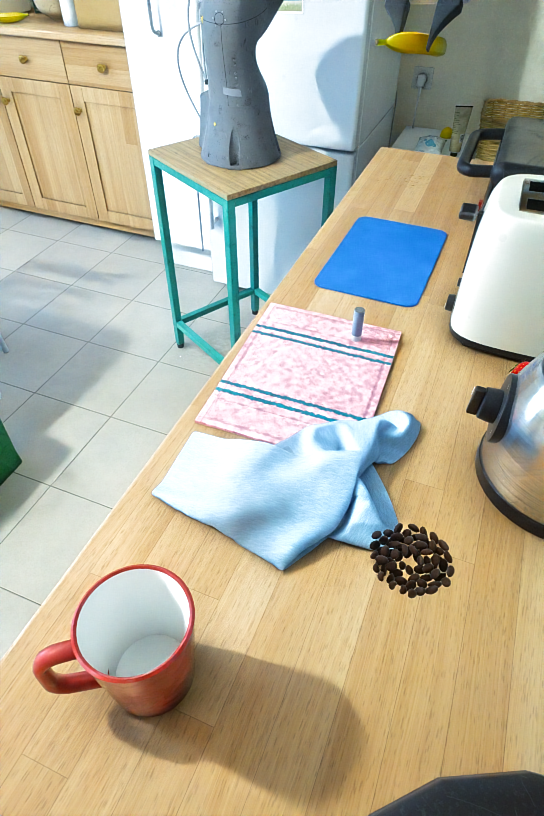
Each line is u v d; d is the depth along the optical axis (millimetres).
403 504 583
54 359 2189
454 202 1112
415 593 385
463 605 503
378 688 452
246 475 587
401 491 595
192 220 2435
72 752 419
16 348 2239
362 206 1099
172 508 579
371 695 448
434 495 592
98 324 2358
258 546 535
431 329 805
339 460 587
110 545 547
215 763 414
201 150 1673
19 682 455
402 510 578
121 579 421
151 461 625
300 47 1770
